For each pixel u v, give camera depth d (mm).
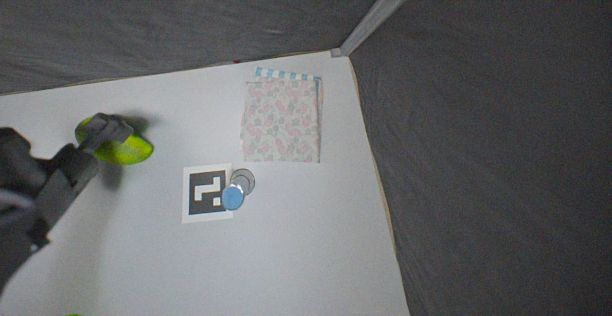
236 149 399
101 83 435
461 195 200
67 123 414
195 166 391
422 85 231
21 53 275
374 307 333
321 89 423
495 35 150
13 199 174
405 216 315
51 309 335
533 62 128
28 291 341
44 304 337
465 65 176
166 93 429
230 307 334
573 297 127
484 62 159
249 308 334
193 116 416
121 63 351
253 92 416
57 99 427
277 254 353
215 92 429
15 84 378
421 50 230
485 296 192
